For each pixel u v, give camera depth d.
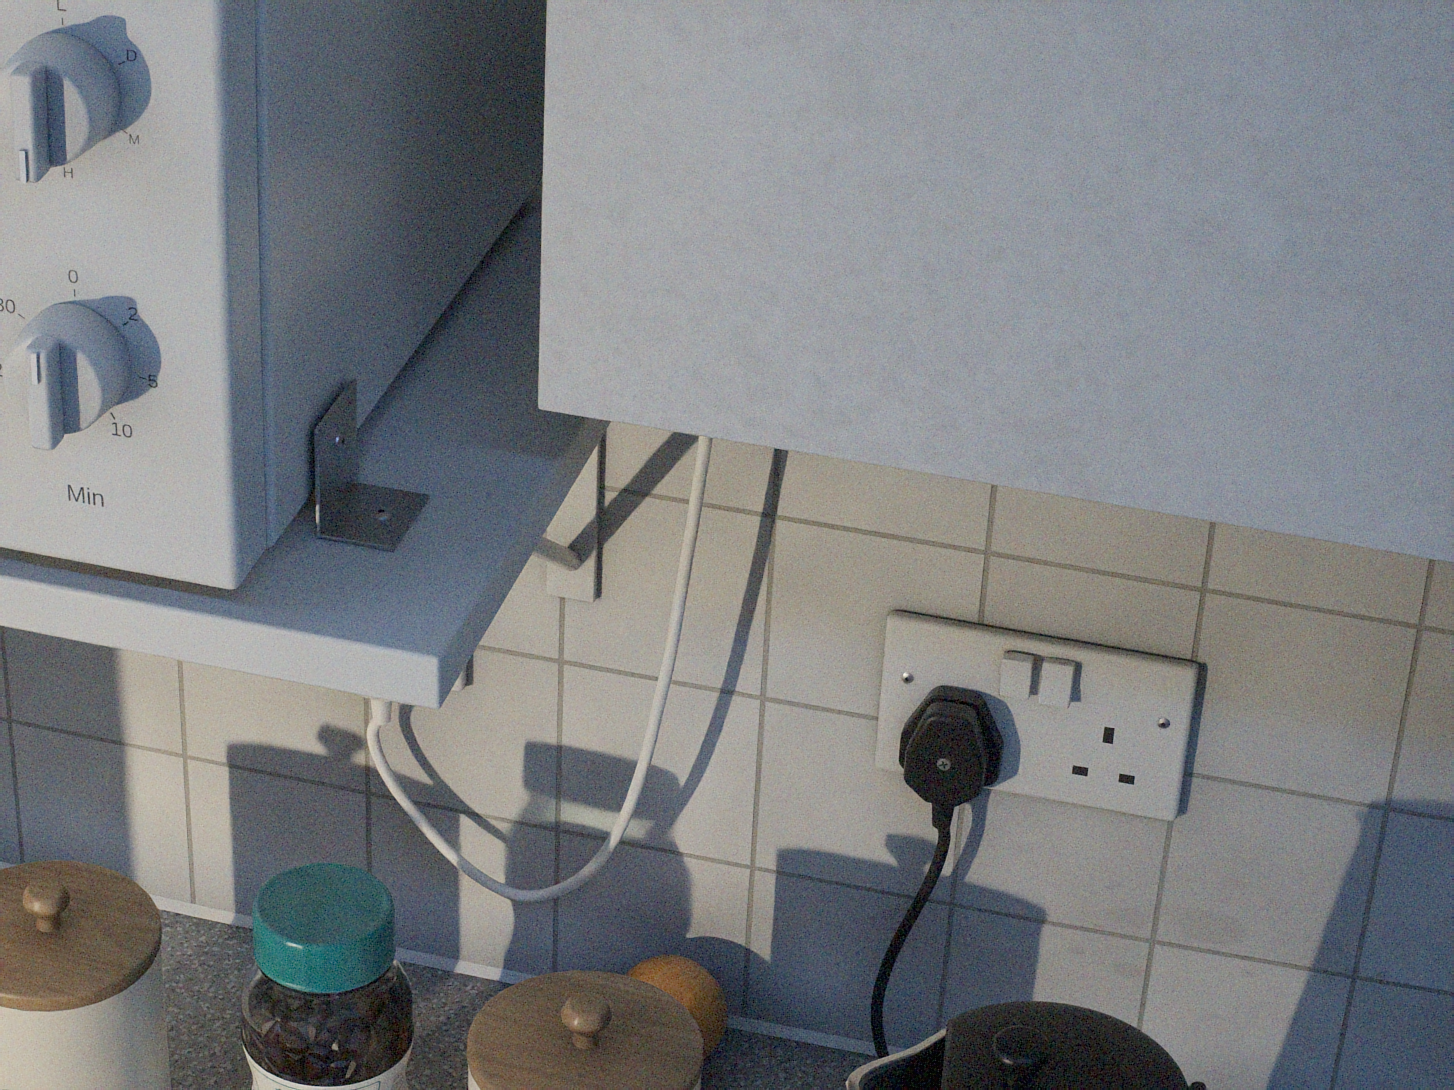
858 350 1.118
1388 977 1.579
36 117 1.028
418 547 1.199
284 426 1.154
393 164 1.223
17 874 1.555
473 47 1.296
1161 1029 1.629
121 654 1.681
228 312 1.085
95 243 1.083
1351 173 1.040
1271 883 1.569
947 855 1.609
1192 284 1.074
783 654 1.576
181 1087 1.633
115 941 1.516
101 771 1.723
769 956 1.668
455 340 1.334
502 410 1.287
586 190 1.115
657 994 1.502
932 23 1.053
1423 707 1.500
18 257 1.094
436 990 1.709
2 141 1.046
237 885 1.737
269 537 1.164
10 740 1.729
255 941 1.496
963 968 1.641
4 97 1.038
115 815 1.736
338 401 1.195
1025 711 1.547
